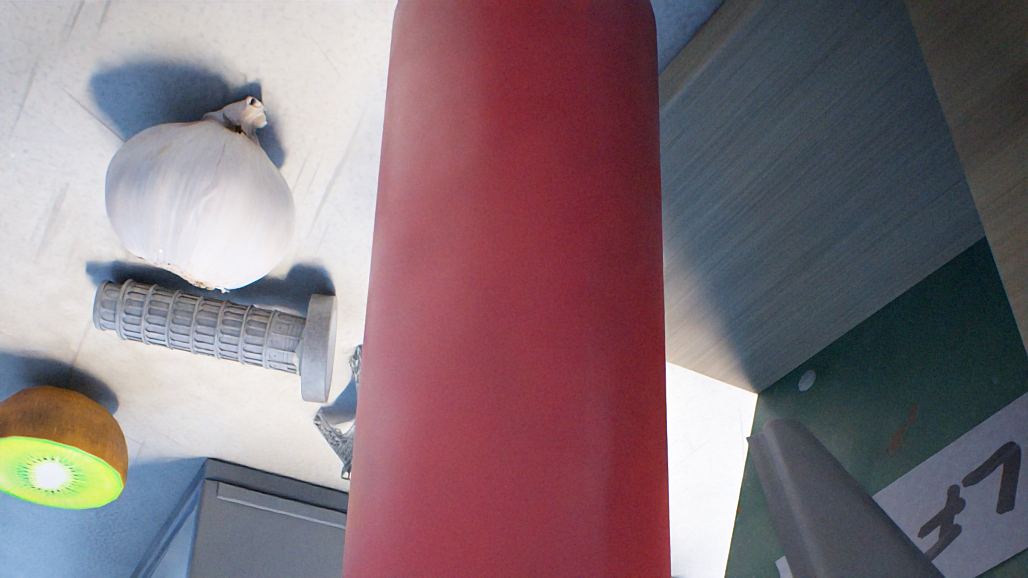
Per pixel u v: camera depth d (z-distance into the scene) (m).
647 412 0.190
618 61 0.213
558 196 0.194
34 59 0.316
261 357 0.396
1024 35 0.219
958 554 0.294
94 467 0.449
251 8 0.299
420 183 0.201
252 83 0.322
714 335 0.398
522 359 0.180
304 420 0.483
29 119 0.336
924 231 0.348
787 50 0.290
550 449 0.175
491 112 0.201
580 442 0.177
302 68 0.317
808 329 0.393
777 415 0.410
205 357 0.443
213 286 0.336
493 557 0.167
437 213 0.196
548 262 0.188
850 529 0.054
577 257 0.190
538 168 0.195
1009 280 0.222
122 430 0.494
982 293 0.337
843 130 0.313
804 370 0.408
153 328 0.392
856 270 0.365
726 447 0.493
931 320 0.353
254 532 0.510
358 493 0.187
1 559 0.618
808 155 0.321
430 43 0.214
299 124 0.335
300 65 0.316
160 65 0.317
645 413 0.189
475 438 0.175
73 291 0.408
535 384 0.179
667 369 0.442
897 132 0.313
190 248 0.315
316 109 0.330
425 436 0.179
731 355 0.408
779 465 0.061
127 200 0.311
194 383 0.460
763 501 0.391
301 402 0.470
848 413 0.370
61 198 0.366
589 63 0.208
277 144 0.342
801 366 0.411
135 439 0.500
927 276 0.366
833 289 0.374
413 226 0.198
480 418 0.177
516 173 0.195
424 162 0.202
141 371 0.453
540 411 0.177
